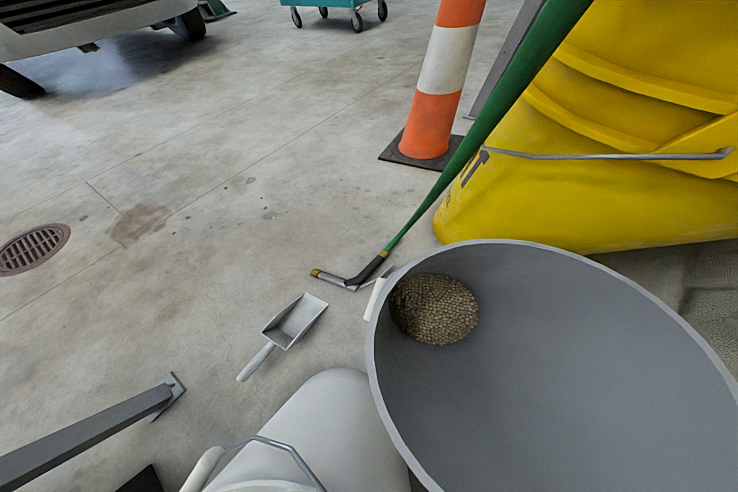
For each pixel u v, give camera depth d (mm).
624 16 82
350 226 482
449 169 173
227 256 469
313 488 131
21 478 195
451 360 271
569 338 186
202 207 562
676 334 120
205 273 451
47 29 822
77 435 235
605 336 158
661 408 120
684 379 117
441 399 178
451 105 420
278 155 656
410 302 360
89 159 749
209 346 370
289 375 335
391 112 730
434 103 411
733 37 64
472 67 857
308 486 125
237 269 449
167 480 283
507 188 183
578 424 141
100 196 628
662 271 232
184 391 334
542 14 70
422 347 308
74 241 540
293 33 1352
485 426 154
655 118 88
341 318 375
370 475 155
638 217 129
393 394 133
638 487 102
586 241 181
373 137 660
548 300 203
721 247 204
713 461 96
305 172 600
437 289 368
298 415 208
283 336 352
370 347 126
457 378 225
